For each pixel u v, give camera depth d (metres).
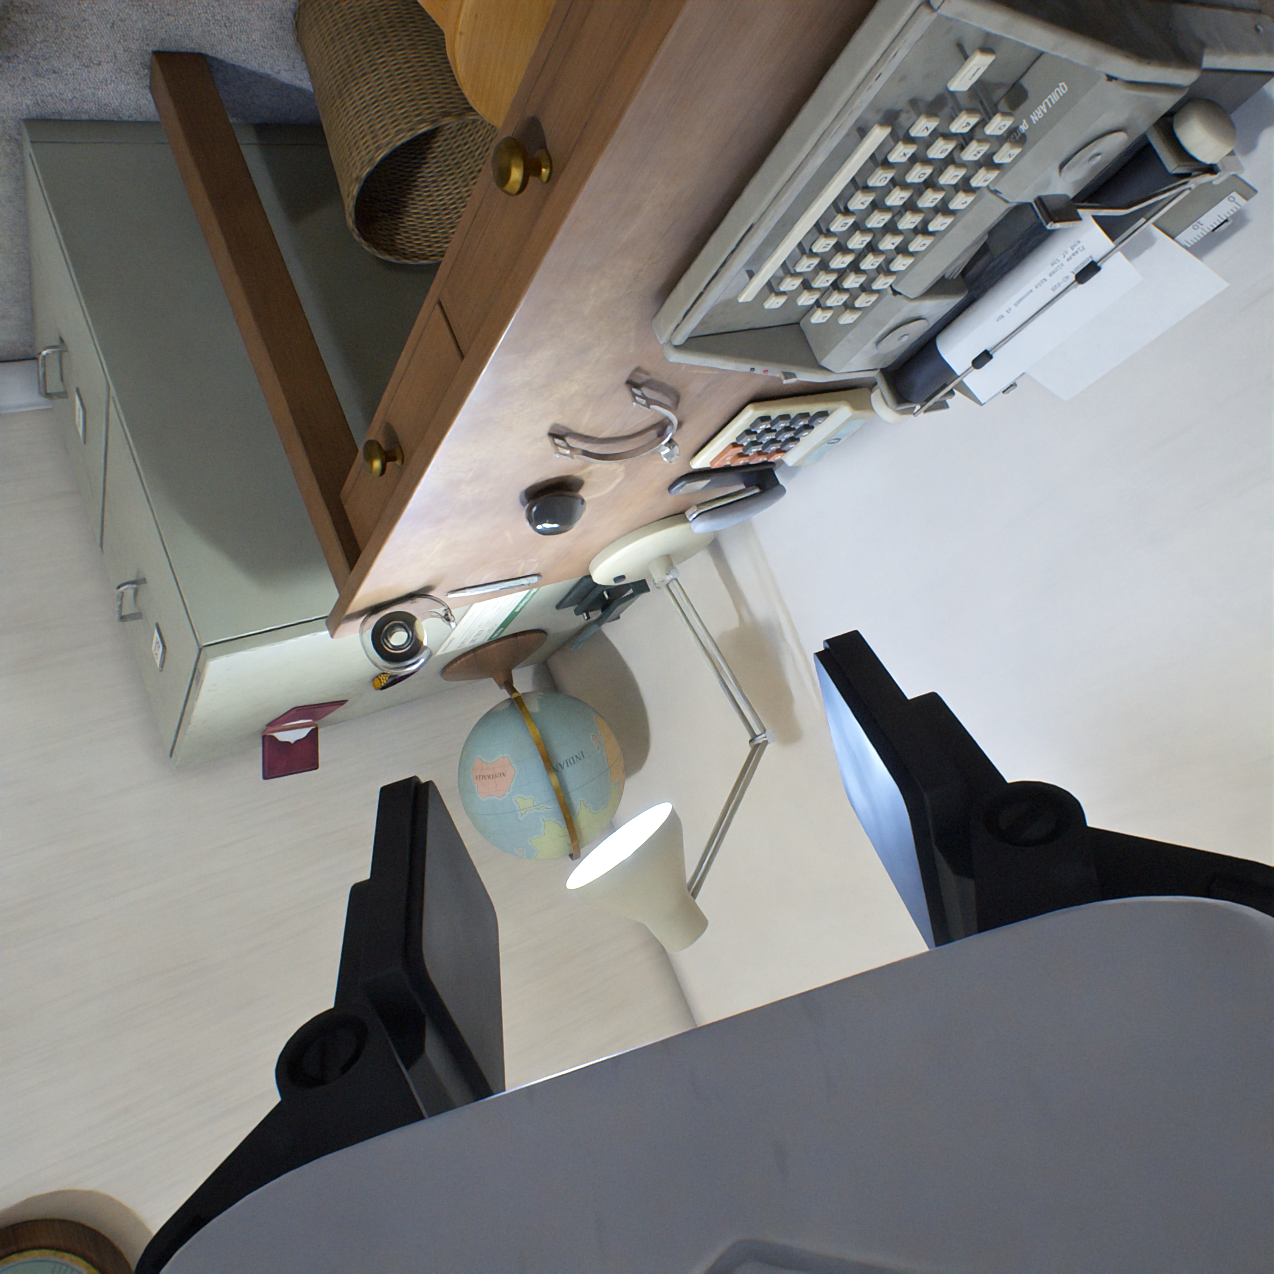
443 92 1.156
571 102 0.625
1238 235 0.793
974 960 0.084
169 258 1.261
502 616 1.417
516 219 0.705
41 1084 1.318
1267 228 0.776
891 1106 0.075
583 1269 0.071
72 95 1.241
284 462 1.230
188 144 1.203
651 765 1.664
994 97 0.601
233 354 1.252
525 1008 1.628
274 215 1.352
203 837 1.510
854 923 1.350
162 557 1.159
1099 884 0.112
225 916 1.485
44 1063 1.328
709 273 0.666
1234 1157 0.067
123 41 1.203
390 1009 0.121
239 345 1.260
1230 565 0.856
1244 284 0.797
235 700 1.277
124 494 1.259
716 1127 0.078
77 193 1.237
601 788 1.487
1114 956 0.081
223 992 1.449
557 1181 0.077
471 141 1.379
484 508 0.960
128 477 1.211
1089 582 0.962
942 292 0.721
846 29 0.539
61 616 1.534
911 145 0.575
